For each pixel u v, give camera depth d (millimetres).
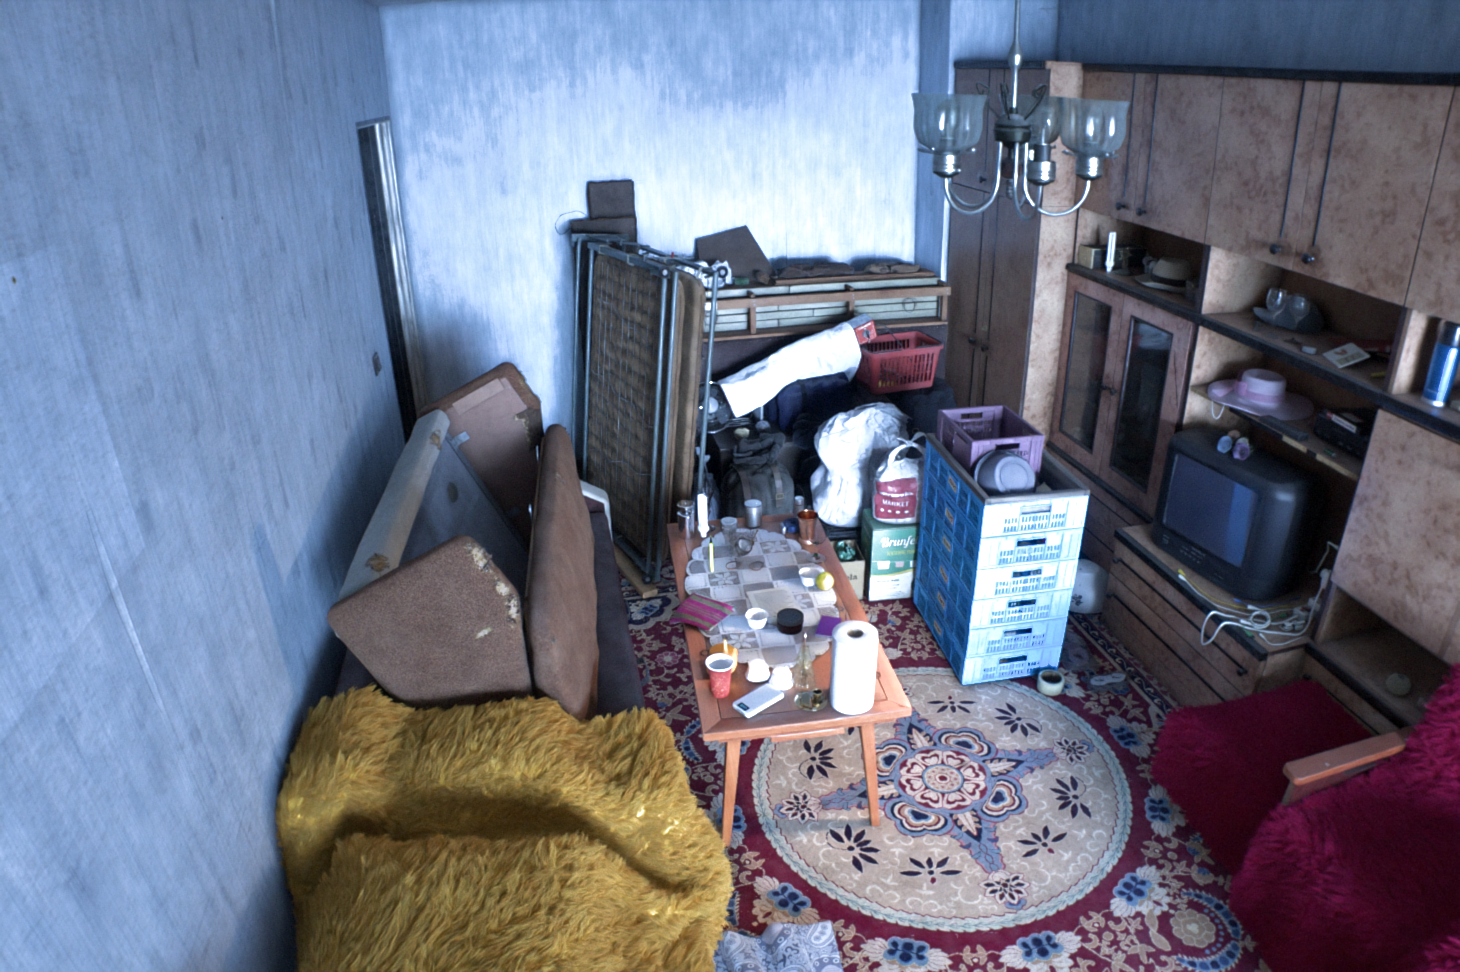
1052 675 3281
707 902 1954
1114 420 3707
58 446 1116
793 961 2187
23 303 1051
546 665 2159
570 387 5040
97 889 1059
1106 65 3347
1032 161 1865
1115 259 3797
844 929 2343
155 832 1245
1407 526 2258
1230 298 3086
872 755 2604
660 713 3227
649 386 3842
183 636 1459
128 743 1210
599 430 4373
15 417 1018
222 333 1799
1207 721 2479
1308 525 2811
